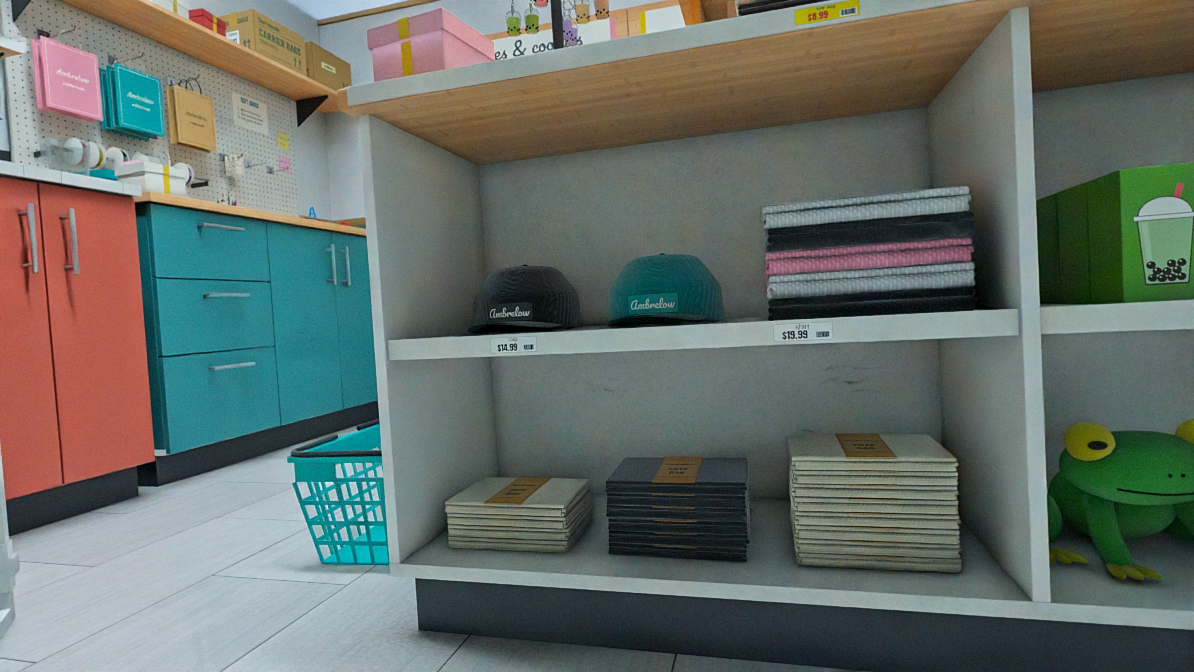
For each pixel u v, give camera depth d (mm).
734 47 751
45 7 2164
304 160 3422
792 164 1099
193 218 2039
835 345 1094
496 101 892
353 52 3533
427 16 891
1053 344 1005
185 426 1975
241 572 1222
